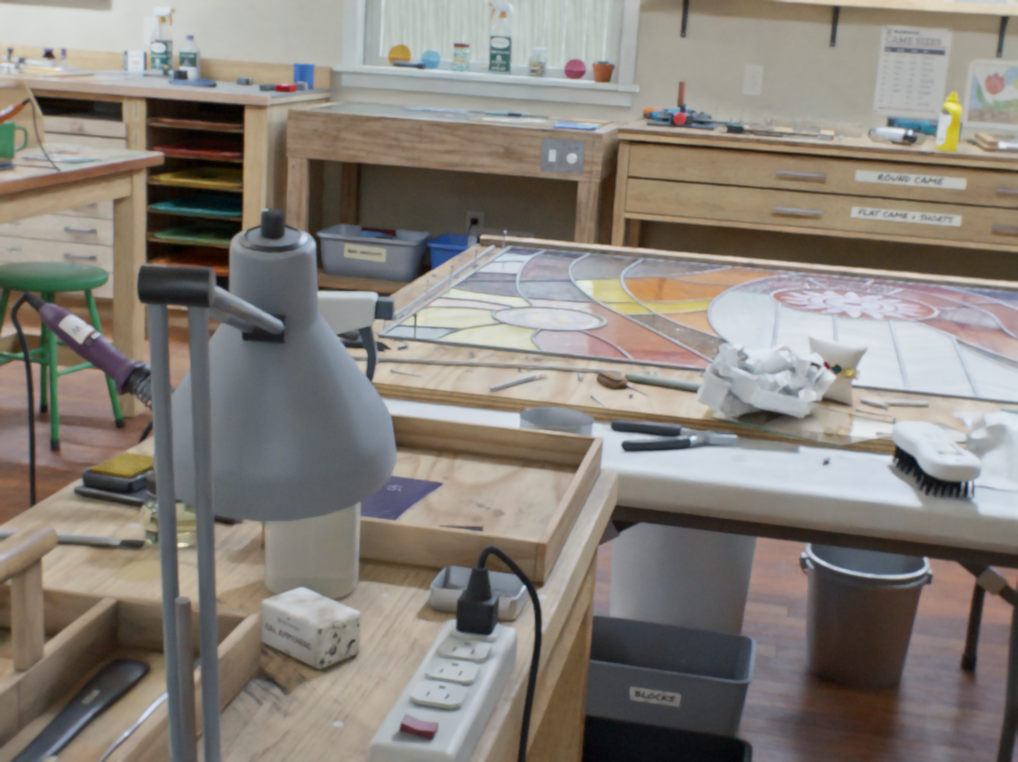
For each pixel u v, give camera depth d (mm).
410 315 2279
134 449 1537
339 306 1139
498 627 1056
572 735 1577
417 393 1873
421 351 2068
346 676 1045
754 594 3304
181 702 652
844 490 1617
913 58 5460
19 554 891
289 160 5300
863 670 2846
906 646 2876
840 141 5057
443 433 1573
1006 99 5427
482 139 5136
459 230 5962
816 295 2693
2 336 4344
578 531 1373
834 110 5563
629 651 2793
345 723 977
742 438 1798
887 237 5009
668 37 5627
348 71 5870
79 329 1387
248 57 5981
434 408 1847
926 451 1621
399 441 1585
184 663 642
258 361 833
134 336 4316
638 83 5688
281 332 815
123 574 1202
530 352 2092
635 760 2014
